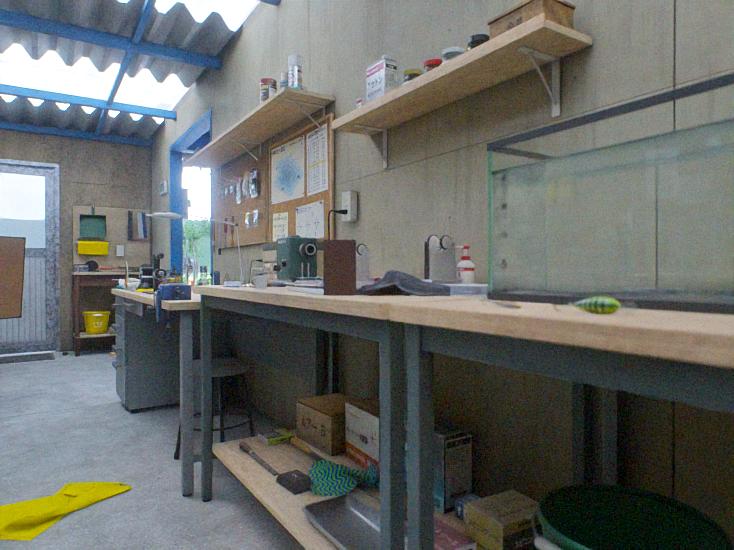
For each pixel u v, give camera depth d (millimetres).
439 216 1678
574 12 1250
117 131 5814
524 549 1139
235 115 3406
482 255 1517
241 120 2579
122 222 5789
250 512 1817
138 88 4499
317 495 1495
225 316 2028
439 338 777
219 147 3101
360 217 2091
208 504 1881
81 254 5573
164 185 5210
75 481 2091
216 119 3771
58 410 3165
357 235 2112
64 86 4207
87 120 5142
